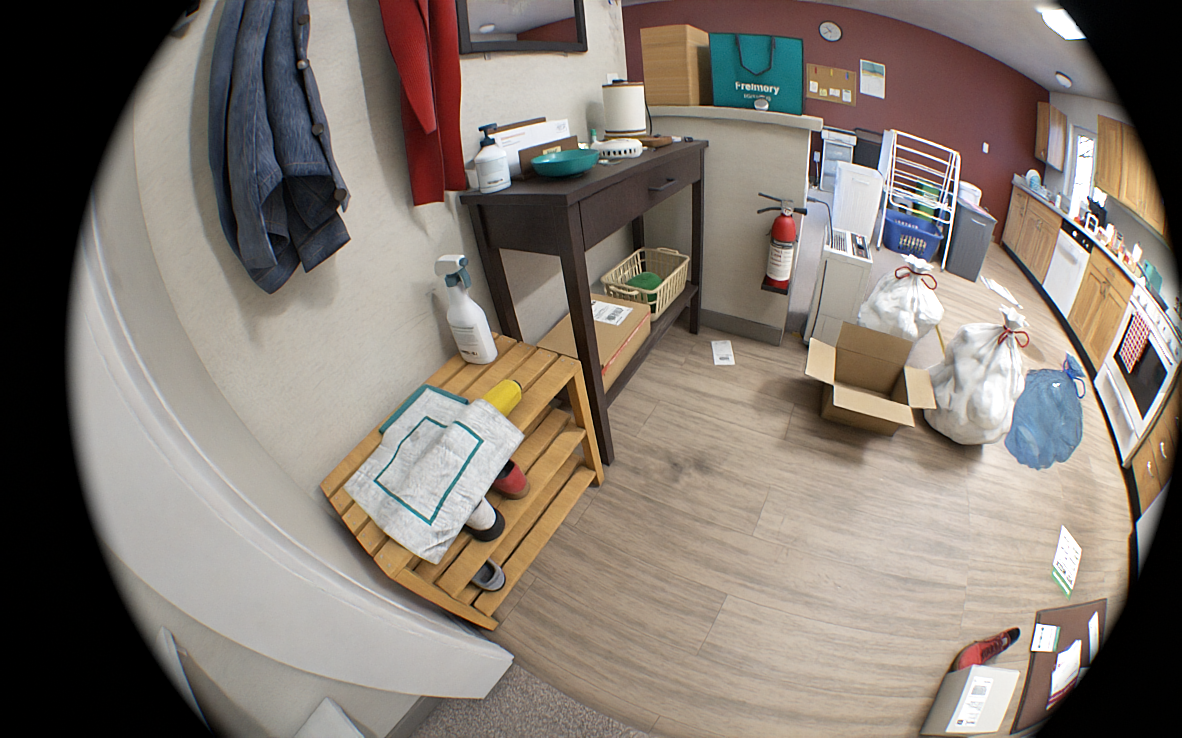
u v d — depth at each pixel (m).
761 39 0.843
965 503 0.772
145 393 0.075
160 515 0.069
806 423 1.152
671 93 1.090
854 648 0.563
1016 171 1.990
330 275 0.504
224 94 0.134
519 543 0.907
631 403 1.295
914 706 0.352
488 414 0.603
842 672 0.521
